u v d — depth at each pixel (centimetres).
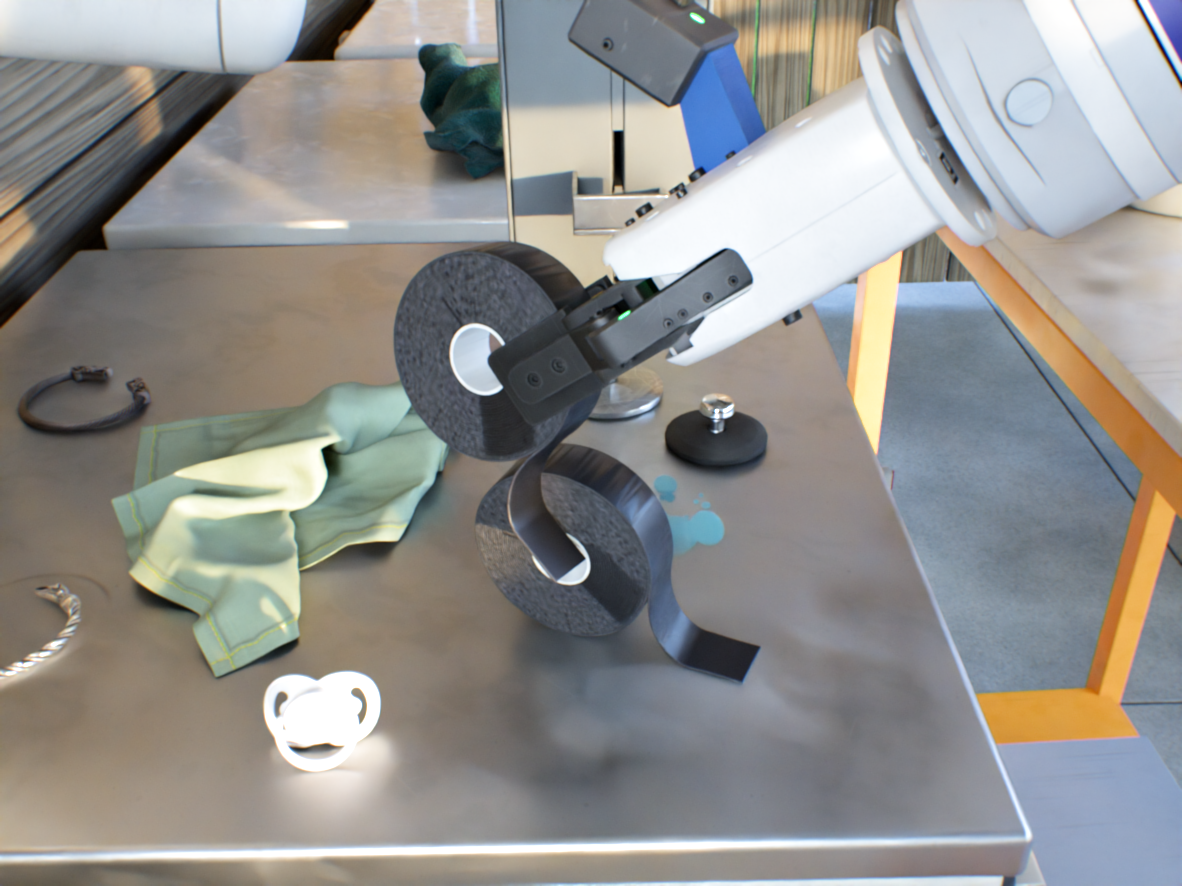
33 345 77.8
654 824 42.2
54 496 61.8
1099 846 115.2
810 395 69.9
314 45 194.2
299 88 136.5
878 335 119.2
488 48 162.2
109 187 110.5
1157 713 165.3
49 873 41.9
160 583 53.5
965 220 33.8
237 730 46.7
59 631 52.2
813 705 47.3
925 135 34.2
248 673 49.6
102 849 41.8
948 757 44.8
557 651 50.5
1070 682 171.1
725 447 63.3
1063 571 193.9
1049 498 212.6
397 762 45.1
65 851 41.7
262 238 98.0
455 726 46.7
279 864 41.8
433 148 107.7
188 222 97.8
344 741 45.8
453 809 43.0
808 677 48.8
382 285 85.5
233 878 42.1
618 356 35.8
